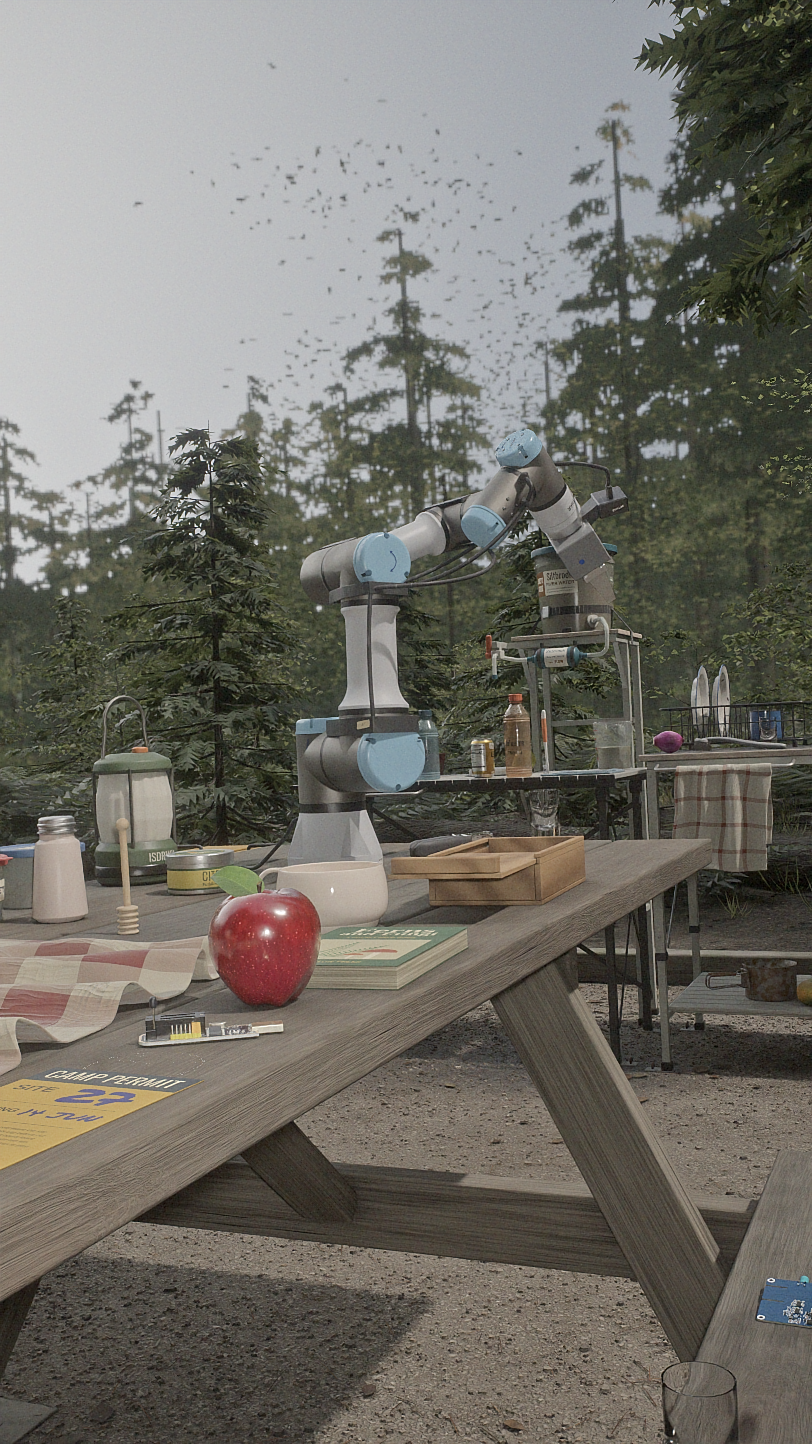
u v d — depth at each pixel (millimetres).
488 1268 2289
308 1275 2297
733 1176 2694
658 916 3531
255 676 8520
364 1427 1784
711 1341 1038
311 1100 755
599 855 1815
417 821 8435
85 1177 561
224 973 862
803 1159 1455
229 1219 1661
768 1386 965
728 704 3893
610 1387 1856
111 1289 2281
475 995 1013
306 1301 2191
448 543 1830
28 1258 526
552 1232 1499
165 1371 1973
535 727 4207
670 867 1711
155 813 1722
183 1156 631
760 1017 4125
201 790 7056
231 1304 2195
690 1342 1402
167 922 1329
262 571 7892
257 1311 2163
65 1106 649
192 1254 2409
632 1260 1424
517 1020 1472
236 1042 774
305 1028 803
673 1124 3062
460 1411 1814
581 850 1502
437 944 1001
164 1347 2051
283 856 2048
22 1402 1895
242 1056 738
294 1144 1454
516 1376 1904
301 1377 1932
